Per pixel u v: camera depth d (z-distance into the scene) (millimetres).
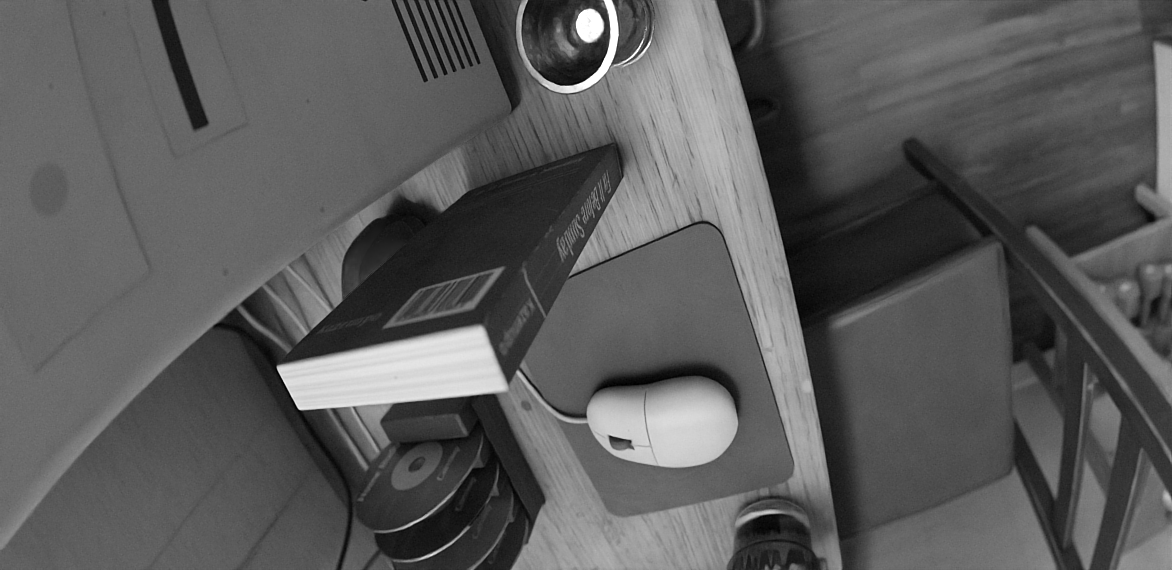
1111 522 322
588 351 344
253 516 429
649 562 440
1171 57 568
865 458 685
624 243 308
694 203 288
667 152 279
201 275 95
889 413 646
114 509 276
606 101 274
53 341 54
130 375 72
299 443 515
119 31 73
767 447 347
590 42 207
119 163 75
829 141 946
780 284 297
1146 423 244
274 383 470
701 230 290
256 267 111
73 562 215
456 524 322
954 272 546
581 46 208
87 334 63
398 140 177
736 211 284
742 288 304
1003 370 579
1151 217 773
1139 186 754
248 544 413
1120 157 757
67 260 59
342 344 154
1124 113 716
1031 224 892
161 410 355
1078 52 711
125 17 75
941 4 776
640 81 265
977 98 827
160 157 86
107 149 71
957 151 883
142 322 77
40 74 51
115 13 72
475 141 301
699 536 409
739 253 295
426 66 203
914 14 800
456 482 315
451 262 188
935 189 740
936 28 798
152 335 79
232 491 413
